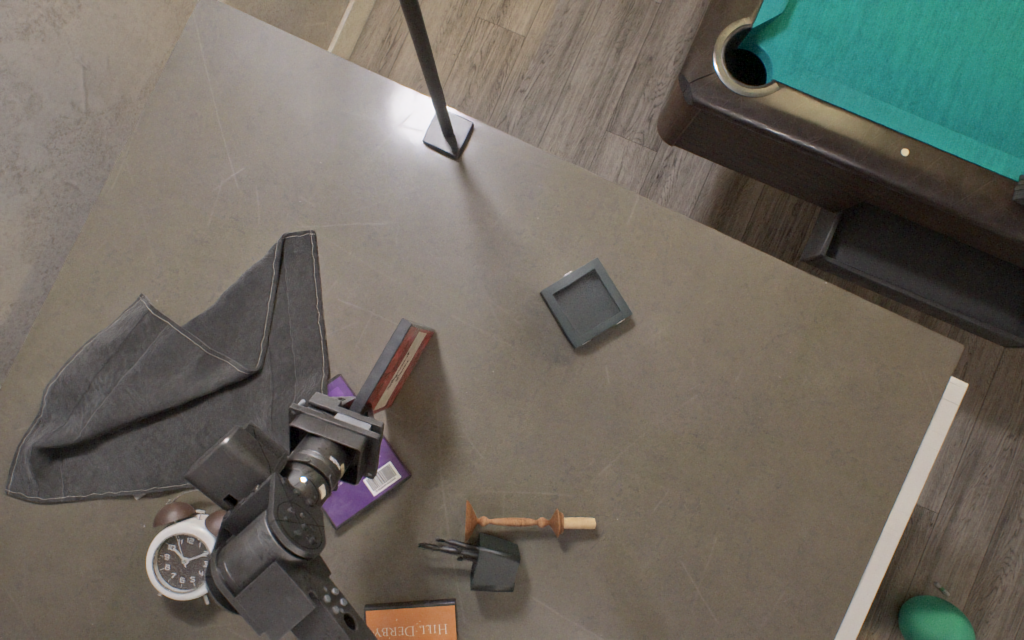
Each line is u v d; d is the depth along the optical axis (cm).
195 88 82.7
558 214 82.0
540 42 175.3
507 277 81.6
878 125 94.4
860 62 98.8
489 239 81.8
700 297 81.5
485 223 81.9
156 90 82.7
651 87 174.8
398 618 78.4
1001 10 99.2
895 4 99.2
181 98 82.6
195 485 46.3
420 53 58.4
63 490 80.1
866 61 98.8
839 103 94.5
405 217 82.0
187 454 79.2
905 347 81.3
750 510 80.4
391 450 79.4
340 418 58.0
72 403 78.4
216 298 81.5
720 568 80.1
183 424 79.4
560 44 175.3
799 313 81.4
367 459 58.9
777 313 81.4
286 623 40.7
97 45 94.2
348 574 80.1
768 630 79.8
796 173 107.6
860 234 121.8
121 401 77.3
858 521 80.3
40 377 81.1
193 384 78.4
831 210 116.1
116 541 80.2
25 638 79.7
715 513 80.4
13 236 94.1
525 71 174.9
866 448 80.7
